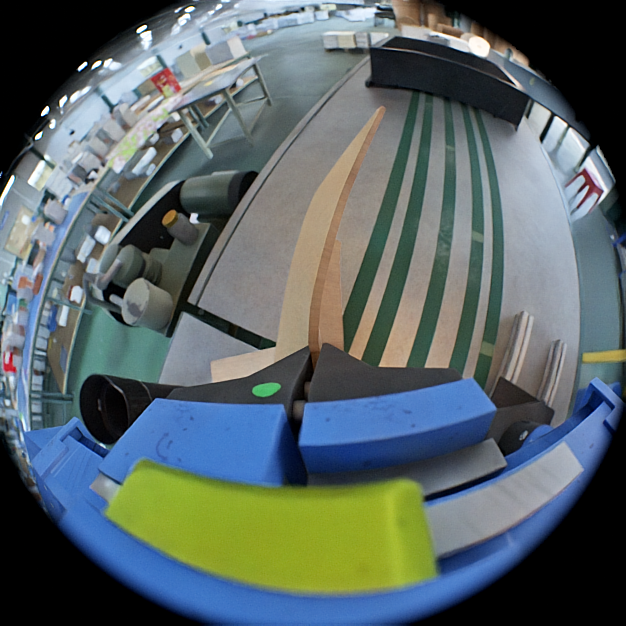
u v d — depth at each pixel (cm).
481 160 41.1
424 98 52.7
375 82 55.4
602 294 79.2
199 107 250.8
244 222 48.4
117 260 44.2
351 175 9.9
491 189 38.3
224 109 253.7
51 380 195.6
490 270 34.4
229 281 44.9
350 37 238.0
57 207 135.9
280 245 44.6
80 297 178.5
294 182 48.9
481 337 32.1
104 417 23.5
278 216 46.8
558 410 22.8
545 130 103.7
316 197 22.8
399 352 34.8
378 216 42.0
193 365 41.6
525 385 27.2
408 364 33.9
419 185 42.2
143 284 44.9
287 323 17.9
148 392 28.0
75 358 182.9
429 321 34.9
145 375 149.9
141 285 44.8
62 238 131.4
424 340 34.3
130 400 23.1
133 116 169.5
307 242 13.9
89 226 208.7
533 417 21.3
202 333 43.0
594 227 91.3
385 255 39.6
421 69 41.1
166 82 157.0
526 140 39.9
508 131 42.3
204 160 209.9
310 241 12.5
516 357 26.7
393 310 36.7
